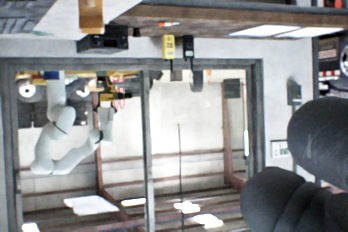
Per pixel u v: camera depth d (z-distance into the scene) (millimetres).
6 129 2052
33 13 942
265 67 2588
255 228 113
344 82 8163
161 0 1806
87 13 751
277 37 2489
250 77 2624
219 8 1915
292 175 115
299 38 2567
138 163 29239
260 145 2620
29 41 2057
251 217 113
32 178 26296
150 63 2327
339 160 88
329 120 90
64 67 2156
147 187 2355
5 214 2037
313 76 2724
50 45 2095
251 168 2646
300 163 97
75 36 1381
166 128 29969
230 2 1936
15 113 2072
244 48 2526
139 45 2273
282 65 2636
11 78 2060
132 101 28944
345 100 95
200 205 27257
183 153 30536
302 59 2694
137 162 29209
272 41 2602
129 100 28859
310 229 105
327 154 90
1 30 1118
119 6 979
